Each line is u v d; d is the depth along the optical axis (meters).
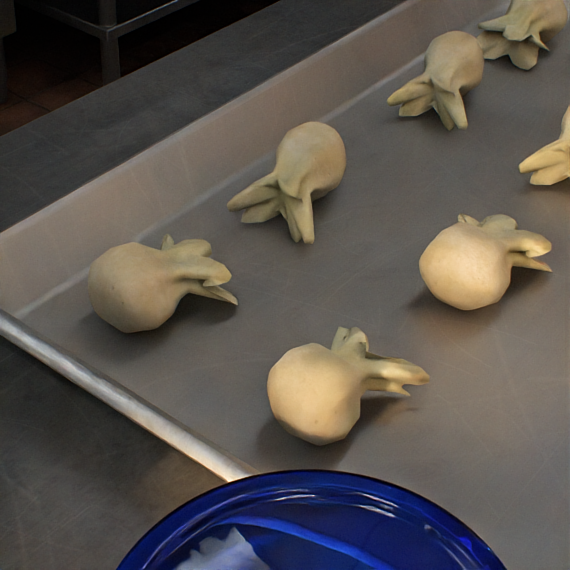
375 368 0.422
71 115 0.618
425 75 0.616
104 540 0.382
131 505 0.394
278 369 0.406
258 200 0.527
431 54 0.622
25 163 0.577
